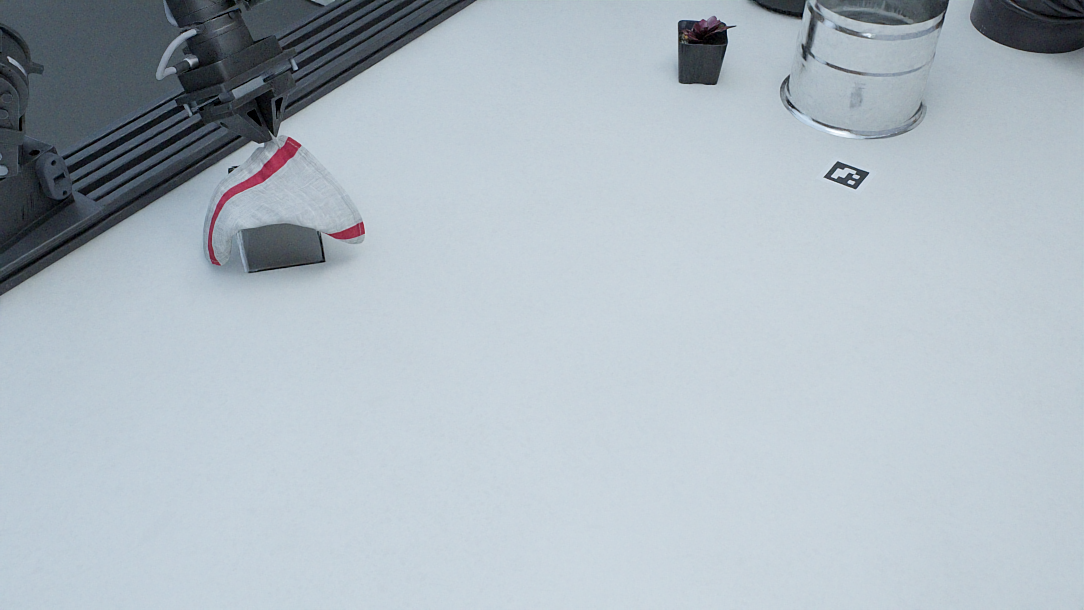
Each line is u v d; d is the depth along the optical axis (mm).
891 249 1093
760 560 821
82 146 1170
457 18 1445
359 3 1415
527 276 1061
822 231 1114
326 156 1209
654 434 913
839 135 1243
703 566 817
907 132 1249
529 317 1018
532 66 1355
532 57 1371
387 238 1103
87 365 970
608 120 1265
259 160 1050
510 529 841
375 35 1360
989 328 1009
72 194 1082
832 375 964
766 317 1019
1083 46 1390
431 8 1404
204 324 1009
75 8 3192
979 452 900
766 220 1128
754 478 879
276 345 989
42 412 929
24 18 3145
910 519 850
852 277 1062
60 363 971
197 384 953
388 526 843
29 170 1026
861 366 972
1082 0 1275
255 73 995
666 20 1443
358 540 833
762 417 927
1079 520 851
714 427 919
